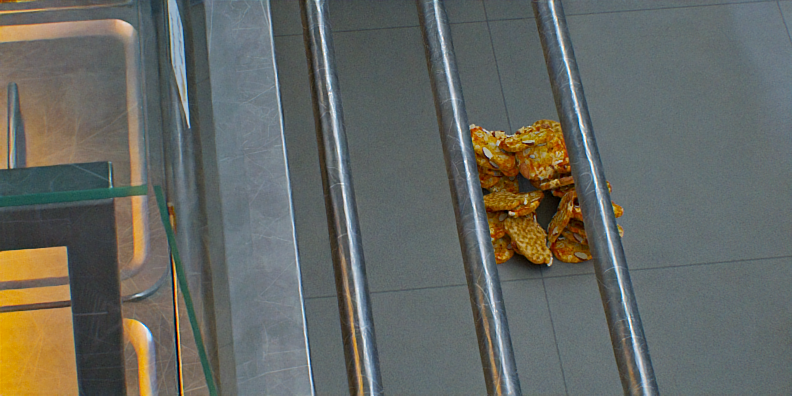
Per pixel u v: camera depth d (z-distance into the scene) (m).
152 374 1.719
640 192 3.216
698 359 3.004
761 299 3.083
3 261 1.796
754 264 3.128
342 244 1.894
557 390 2.958
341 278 1.871
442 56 2.059
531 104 3.333
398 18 3.453
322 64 2.045
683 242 3.151
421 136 3.276
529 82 3.365
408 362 2.981
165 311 1.770
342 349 2.991
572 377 2.974
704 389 2.969
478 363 2.984
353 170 3.223
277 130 1.915
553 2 2.117
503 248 3.119
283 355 1.744
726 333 3.038
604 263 1.893
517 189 3.200
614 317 1.855
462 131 1.993
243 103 1.936
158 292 1.783
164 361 1.726
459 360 2.986
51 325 1.747
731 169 3.255
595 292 3.080
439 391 2.949
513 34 3.438
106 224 1.219
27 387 1.709
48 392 1.706
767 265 3.128
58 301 1.764
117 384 1.296
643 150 3.275
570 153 1.993
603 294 1.880
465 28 3.443
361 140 3.266
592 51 3.419
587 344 3.015
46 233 1.217
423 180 3.215
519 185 3.216
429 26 2.090
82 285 1.244
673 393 2.962
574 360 2.995
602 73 3.386
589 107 3.333
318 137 1.992
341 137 1.984
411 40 3.419
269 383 1.724
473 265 1.886
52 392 1.706
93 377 1.289
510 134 3.287
